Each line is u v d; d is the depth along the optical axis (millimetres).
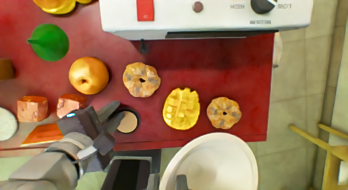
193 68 512
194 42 498
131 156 1279
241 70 523
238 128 558
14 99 493
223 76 523
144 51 491
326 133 1562
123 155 1275
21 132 512
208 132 553
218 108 514
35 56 476
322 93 1561
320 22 1440
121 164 1200
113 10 252
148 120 532
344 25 1374
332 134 1521
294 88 1533
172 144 552
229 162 249
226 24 266
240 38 505
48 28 448
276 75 1499
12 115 496
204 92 528
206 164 265
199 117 541
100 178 1566
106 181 1038
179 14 259
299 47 1467
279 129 1598
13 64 476
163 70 507
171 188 217
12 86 486
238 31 301
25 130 512
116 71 498
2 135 499
